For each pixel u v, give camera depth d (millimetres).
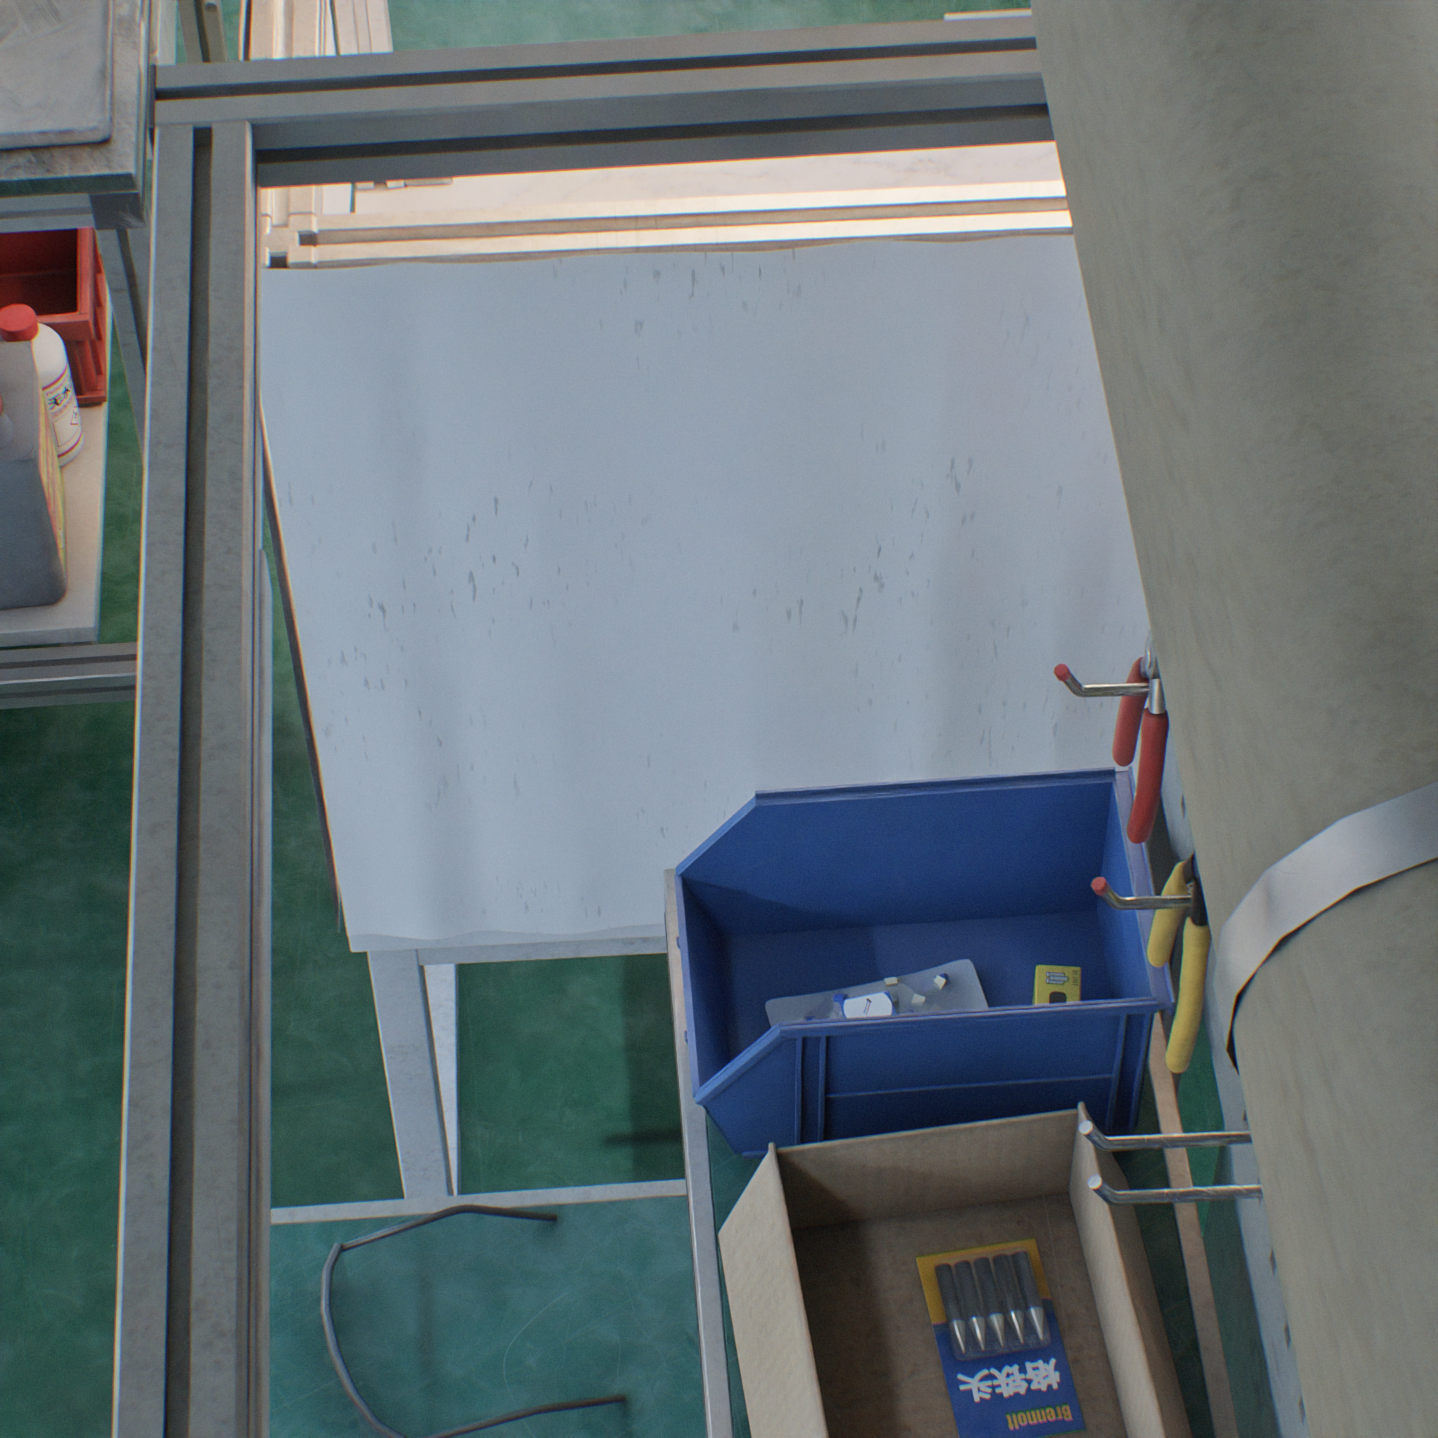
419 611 2225
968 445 2132
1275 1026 1016
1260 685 1068
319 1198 3175
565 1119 3224
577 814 2390
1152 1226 1854
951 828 1903
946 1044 1813
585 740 2331
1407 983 981
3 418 3194
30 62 2915
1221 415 1129
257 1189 1224
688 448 2123
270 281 2000
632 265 2005
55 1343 3087
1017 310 2050
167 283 1439
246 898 1255
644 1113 3227
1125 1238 1778
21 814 3444
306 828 3430
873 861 1920
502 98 1506
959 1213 1850
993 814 1896
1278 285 1141
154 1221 1169
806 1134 1869
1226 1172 2208
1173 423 1150
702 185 2963
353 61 1522
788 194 2028
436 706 2300
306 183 1528
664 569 2208
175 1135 1203
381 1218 2240
